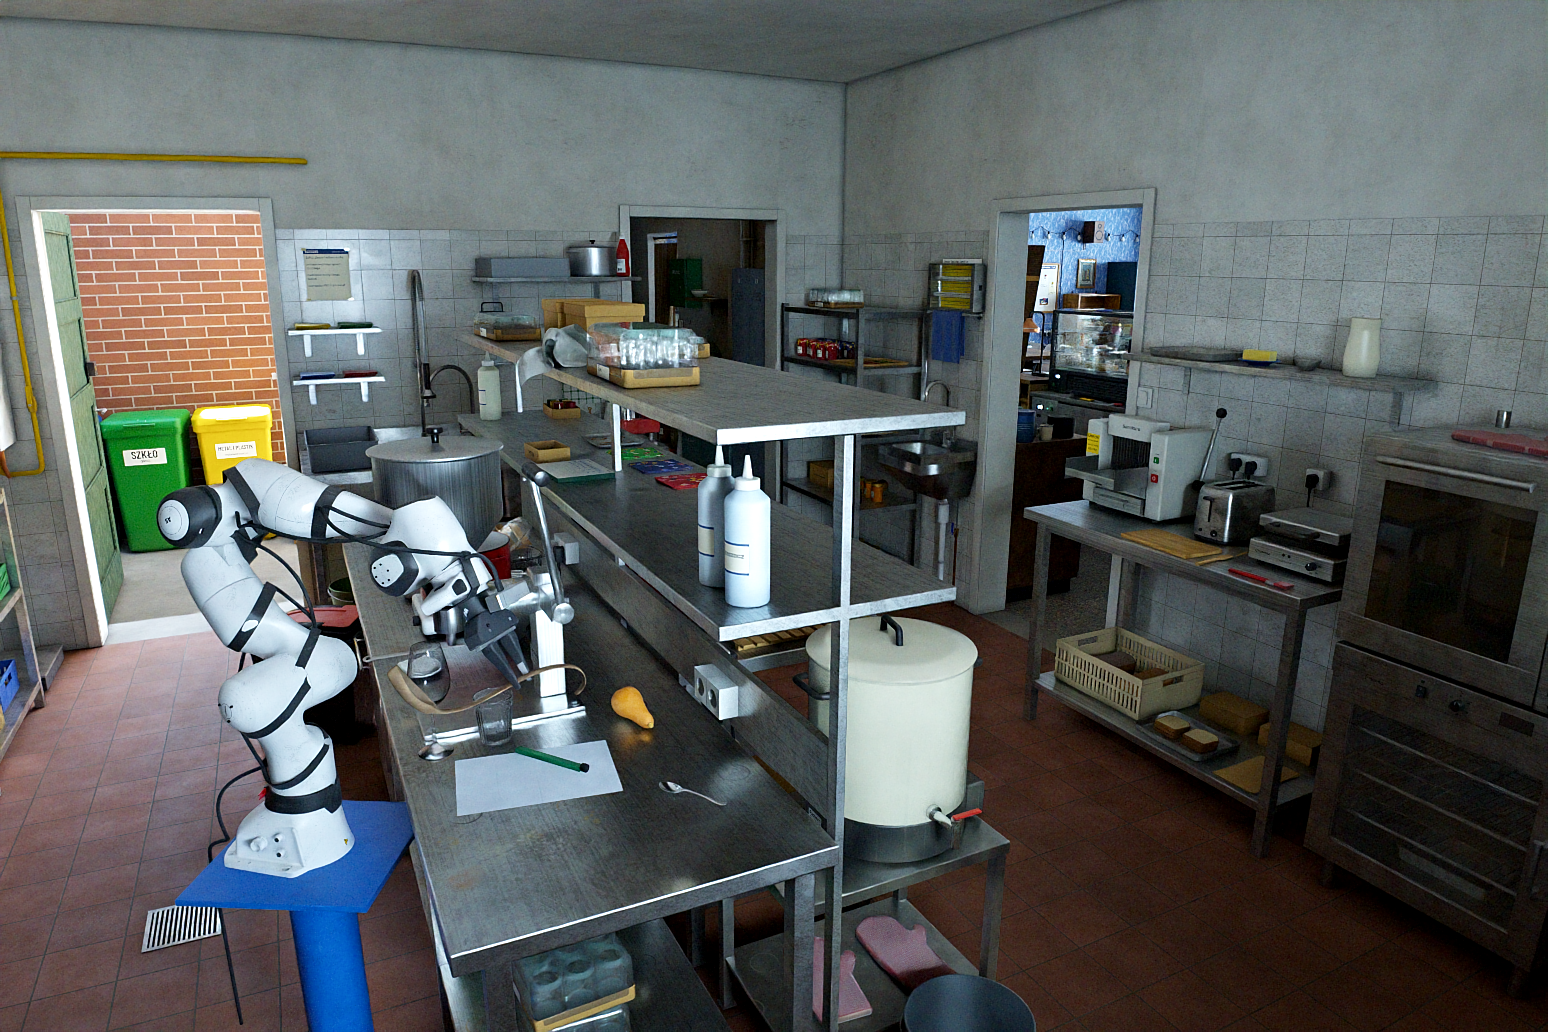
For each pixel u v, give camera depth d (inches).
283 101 180.44
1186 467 142.13
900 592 64.09
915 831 83.66
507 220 203.73
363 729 152.61
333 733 149.38
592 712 83.81
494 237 203.22
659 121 213.33
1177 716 143.84
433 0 156.55
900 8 162.01
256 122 179.24
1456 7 110.77
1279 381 137.91
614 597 106.22
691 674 87.03
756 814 68.38
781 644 99.14
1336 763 110.09
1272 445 140.07
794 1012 67.98
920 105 205.96
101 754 144.89
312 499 64.37
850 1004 88.27
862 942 96.96
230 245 256.75
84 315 245.19
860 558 71.44
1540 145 104.87
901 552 231.35
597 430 125.29
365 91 186.30
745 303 252.71
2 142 162.40
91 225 241.53
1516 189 107.66
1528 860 90.15
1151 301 157.00
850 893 80.54
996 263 189.86
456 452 74.88
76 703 161.73
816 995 89.38
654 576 67.34
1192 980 100.34
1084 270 478.56
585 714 83.43
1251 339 141.25
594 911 57.83
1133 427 145.78
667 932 96.24
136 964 100.84
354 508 66.48
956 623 202.67
